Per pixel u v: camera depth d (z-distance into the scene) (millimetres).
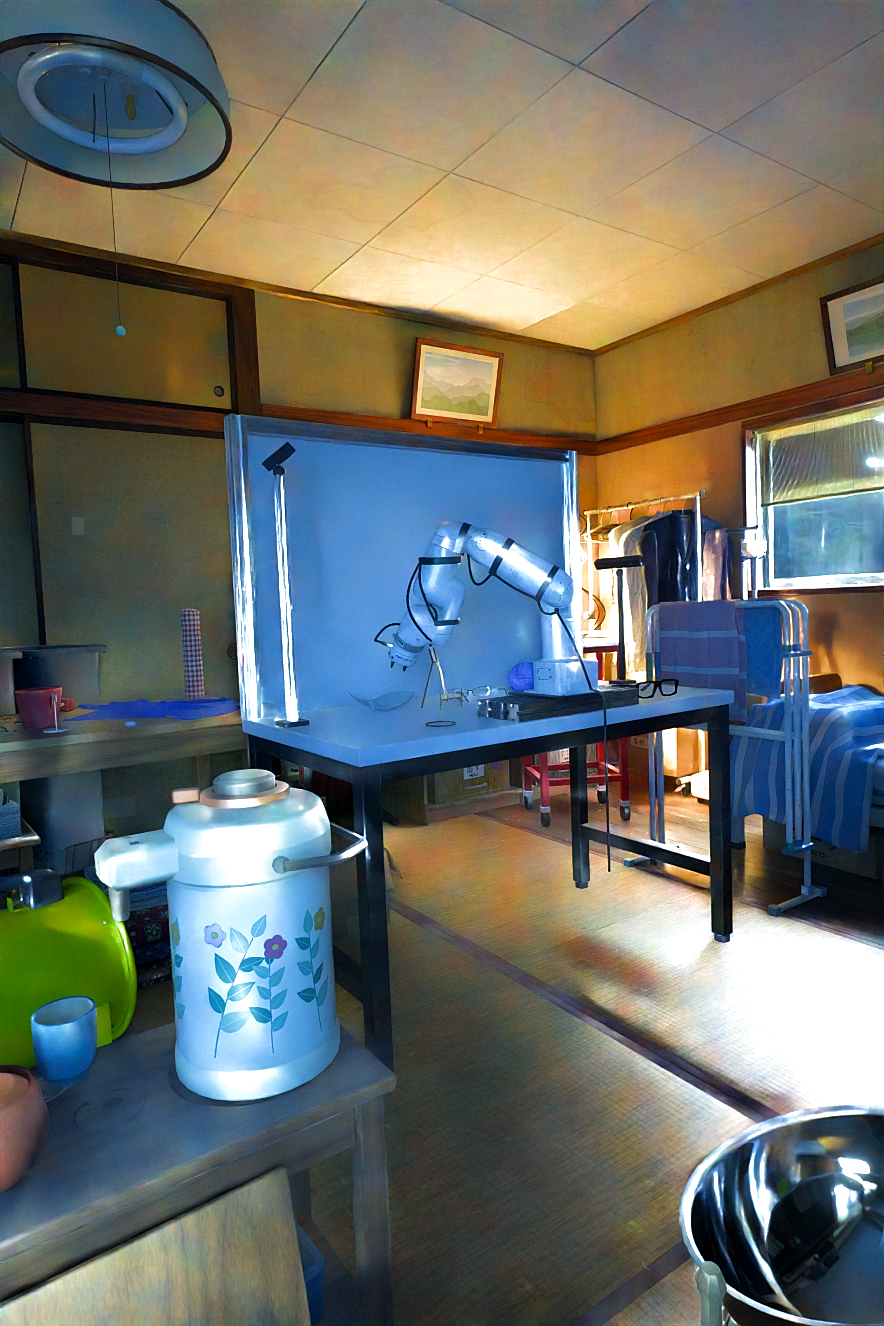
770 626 2467
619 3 1924
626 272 3515
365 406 3789
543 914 2421
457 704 2082
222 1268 720
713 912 2186
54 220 2854
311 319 3618
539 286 3632
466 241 3150
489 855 3013
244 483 1924
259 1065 812
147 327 3226
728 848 2163
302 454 2052
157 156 1706
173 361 3288
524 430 4349
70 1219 670
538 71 2158
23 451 3019
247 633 1940
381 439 2140
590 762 3665
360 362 3767
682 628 2627
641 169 2674
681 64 2153
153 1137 763
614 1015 1816
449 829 3381
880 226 3169
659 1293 1087
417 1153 1385
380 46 2037
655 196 2859
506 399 4271
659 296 3811
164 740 1978
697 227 3114
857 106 2373
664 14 1965
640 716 1926
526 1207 1251
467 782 3595
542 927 2324
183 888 814
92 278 3104
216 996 807
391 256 3258
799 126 2463
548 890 2621
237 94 2203
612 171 2679
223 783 852
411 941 2265
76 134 1564
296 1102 808
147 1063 890
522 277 3523
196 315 3336
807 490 3623
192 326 3328
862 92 2307
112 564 3179
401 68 2123
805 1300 1012
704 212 2994
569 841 3140
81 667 2639
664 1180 1297
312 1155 819
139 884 797
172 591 3316
